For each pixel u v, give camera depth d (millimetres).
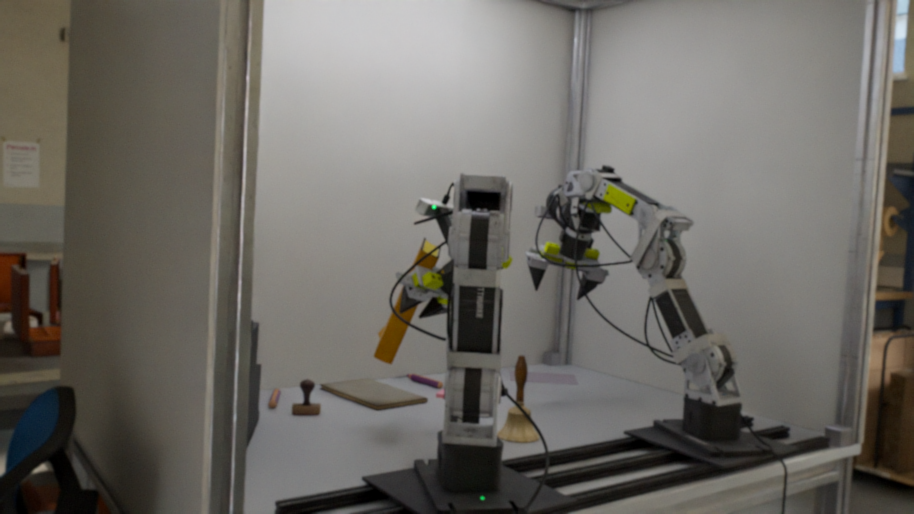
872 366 3697
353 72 1859
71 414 970
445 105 2019
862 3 1610
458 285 1082
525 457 1324
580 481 1266
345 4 1834
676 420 1562
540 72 2198
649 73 2071
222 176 791
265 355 1782
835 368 1647
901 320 4177
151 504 964
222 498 825
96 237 1260
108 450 1167
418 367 2030
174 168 901
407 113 1955
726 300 1868
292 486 1184
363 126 1886
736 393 1467
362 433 1482
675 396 1944
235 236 812
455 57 2027
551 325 2293
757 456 1378
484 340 1111
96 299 1253
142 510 999
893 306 4123
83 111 1369
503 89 2126
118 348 1121
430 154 2003
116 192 1146
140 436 1012
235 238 813
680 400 1903
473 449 1096
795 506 3378
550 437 1523
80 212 1378
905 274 4186
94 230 1274
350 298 1899
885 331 4164
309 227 1823
